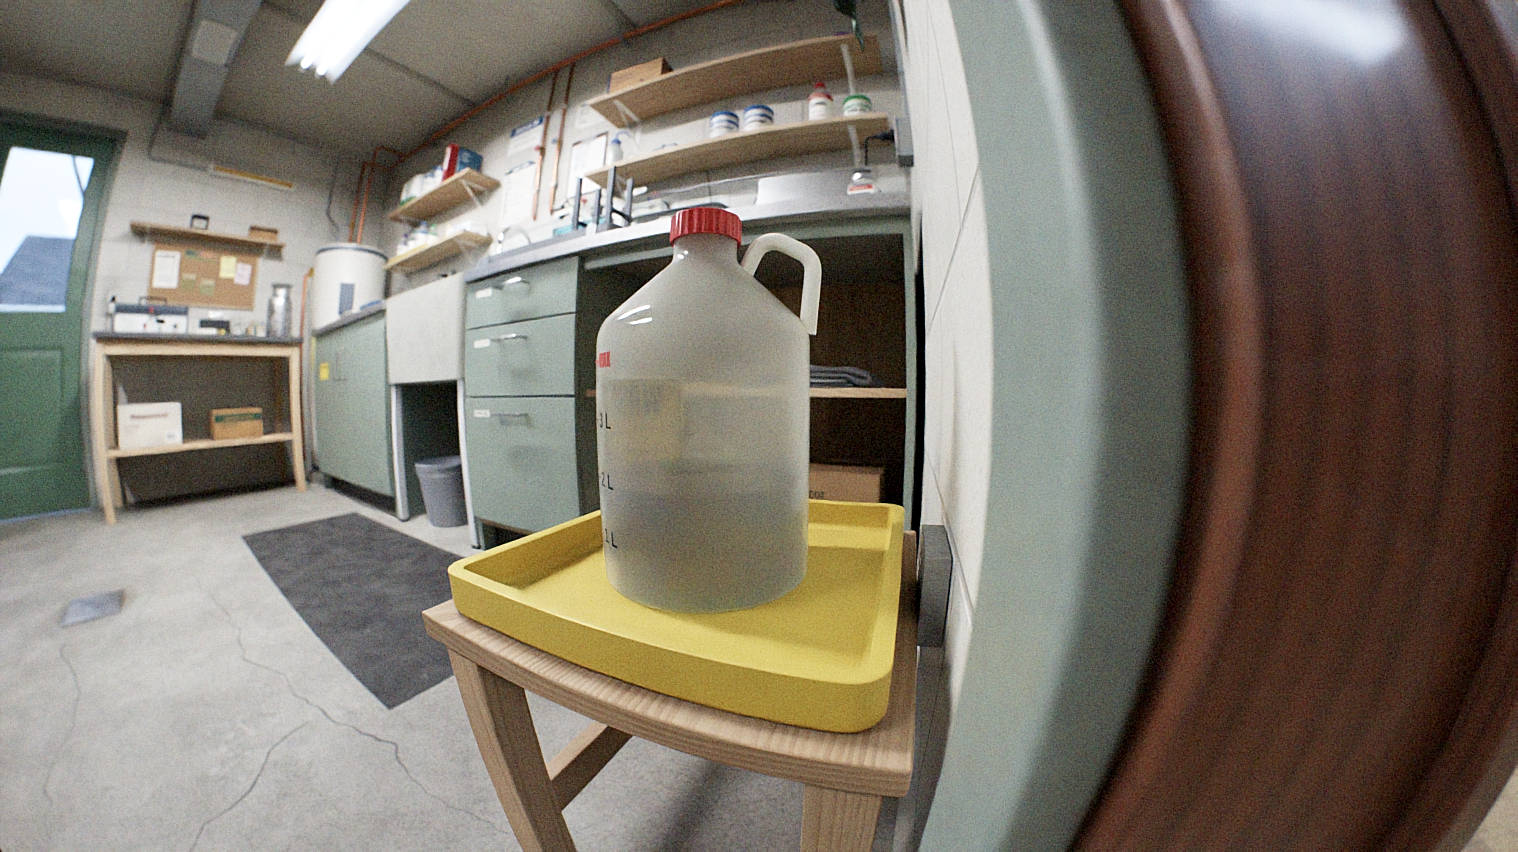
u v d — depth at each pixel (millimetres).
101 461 545
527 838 266
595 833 362
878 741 170
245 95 1015
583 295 1052
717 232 330
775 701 182
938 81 262
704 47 1519
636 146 1629
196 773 169
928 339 719
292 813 220
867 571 366
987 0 54
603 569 360
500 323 1124
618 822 385
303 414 1960
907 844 244
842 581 347
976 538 193
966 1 69
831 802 171
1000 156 70
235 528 973
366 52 1208
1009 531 73
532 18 1392
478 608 246
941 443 432
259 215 1479
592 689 203
